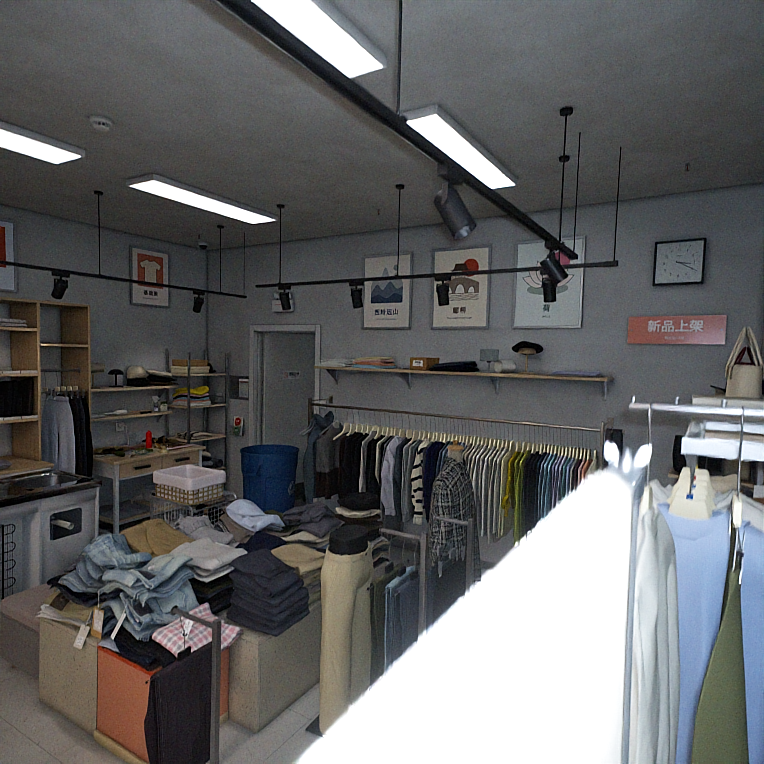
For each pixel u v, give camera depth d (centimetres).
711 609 128.6
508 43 202.0
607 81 228.3
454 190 149.7
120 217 486.0
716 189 367.4
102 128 278.0
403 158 320.4
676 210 379.9
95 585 269.4
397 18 188.6
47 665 277.6
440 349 479.4
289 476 561.4
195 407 584.2
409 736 11.1
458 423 472.8
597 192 378.8
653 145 295.0
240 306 609.3
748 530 127.1
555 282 244.1
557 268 241.9
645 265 391.1
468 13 185.1
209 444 644.9
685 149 300.2
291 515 374.0
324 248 543.6
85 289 516.2
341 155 318.1
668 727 106.3
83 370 480.9
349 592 253.4
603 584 25.4
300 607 277.4
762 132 277.6
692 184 359.2
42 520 353.9
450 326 471.8
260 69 224.5
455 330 471.1
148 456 503.9
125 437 558.3
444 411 479.5
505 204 186.0
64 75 235.7
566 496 373.4
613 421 406.0
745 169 330.5
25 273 472.1
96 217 489.1
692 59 211.6
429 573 237.3
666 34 195.8
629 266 396.6
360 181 364.9
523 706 14.7
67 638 267.0
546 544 21.6
